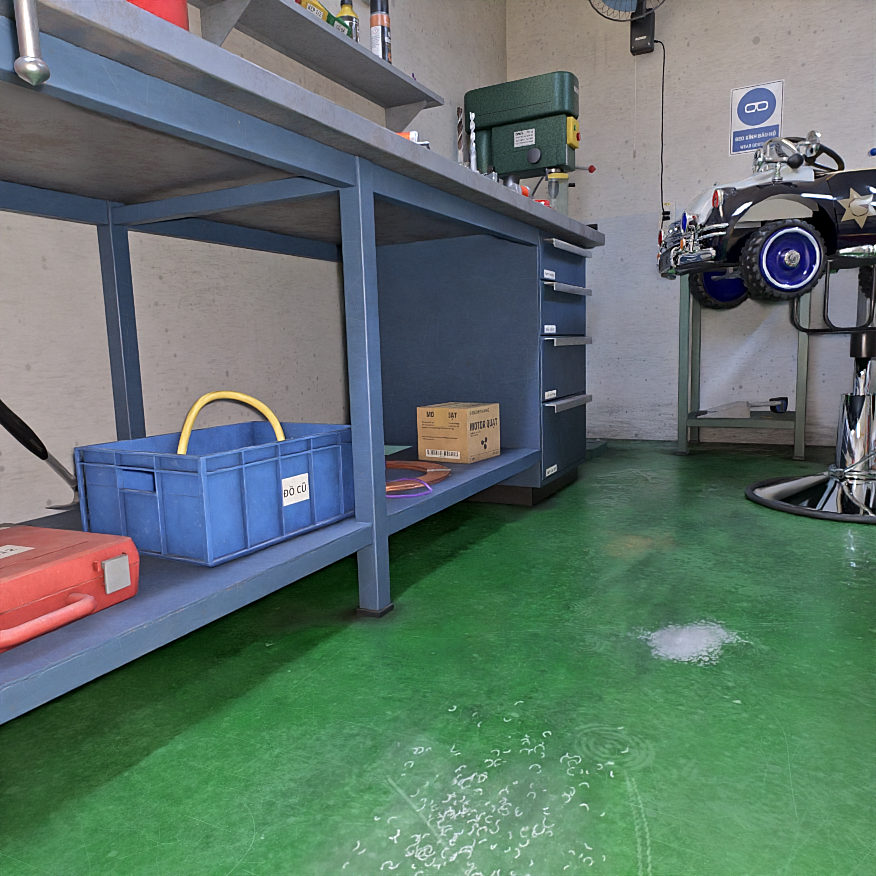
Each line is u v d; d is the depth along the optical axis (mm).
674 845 699
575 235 2187
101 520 1159
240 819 757
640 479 2495
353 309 1237
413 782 810
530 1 3444
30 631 746
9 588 772
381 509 1295
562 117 2861
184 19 837
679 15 3152
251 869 685
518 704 975
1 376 1374
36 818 773
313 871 679
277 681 1065
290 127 1035
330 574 1558
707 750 856
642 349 3413
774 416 2953
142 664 1140
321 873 676
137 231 1586
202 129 898
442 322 2194
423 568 1578
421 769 834
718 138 3143
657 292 3346
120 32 727
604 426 3548
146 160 1191
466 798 779
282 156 1033
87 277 1528
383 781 814
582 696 992
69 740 925
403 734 909
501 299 2094
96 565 865
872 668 1052
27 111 942
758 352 3180
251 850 710
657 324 3365
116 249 1505
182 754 882
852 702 958
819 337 3063
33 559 841
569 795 777
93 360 1547
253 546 1106
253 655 1159
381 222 1846
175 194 1451
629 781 800
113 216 1492
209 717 968
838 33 2895
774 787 784
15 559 840
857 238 1770
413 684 1041
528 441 2114
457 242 2135
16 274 1394
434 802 774
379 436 1280
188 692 1041
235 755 876
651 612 1286
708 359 3281
